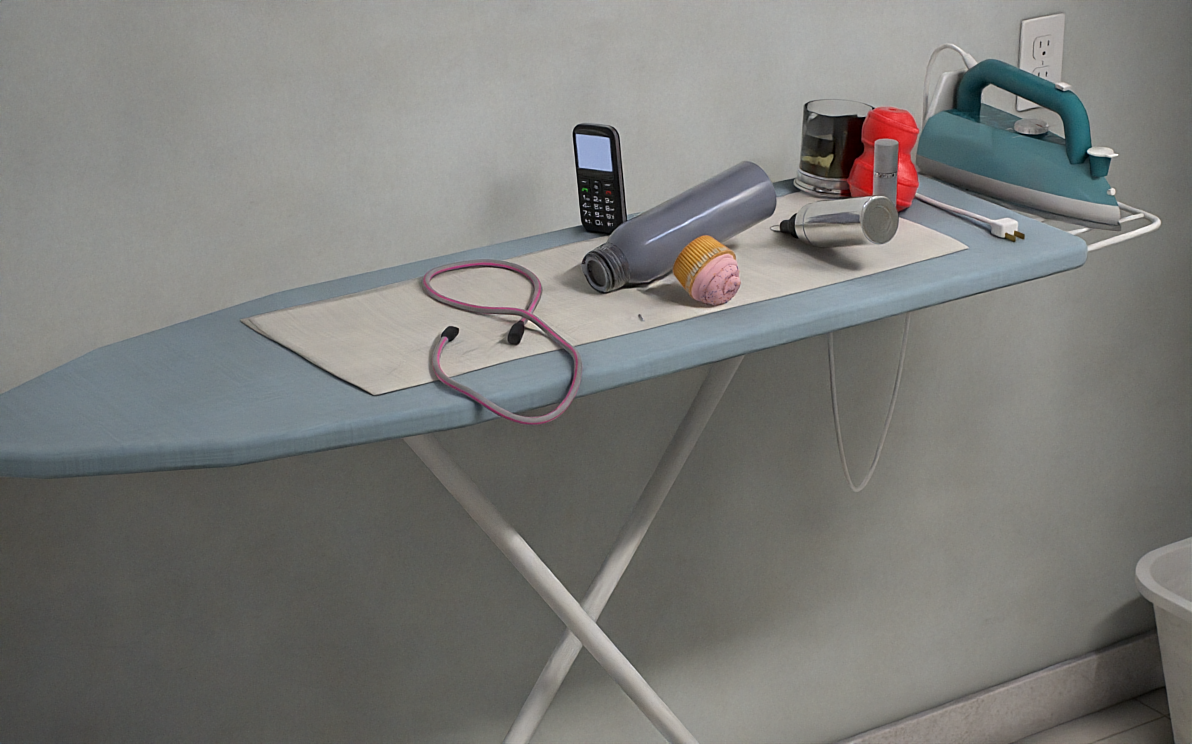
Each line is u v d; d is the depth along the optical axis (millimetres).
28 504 2879
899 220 3075
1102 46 3546
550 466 3254
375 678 3206
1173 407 3842
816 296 2866
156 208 2854
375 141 2977
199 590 3032
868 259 2961
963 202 3143
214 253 2909
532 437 3225
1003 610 3777
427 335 2758
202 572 3026
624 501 3335
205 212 2888
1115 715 3924
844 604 3601
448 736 3295
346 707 3196
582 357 2711
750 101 3250
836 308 2839
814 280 2903
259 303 2849
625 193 3189
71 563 2930
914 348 3527
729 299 2835
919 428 3577
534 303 2820
